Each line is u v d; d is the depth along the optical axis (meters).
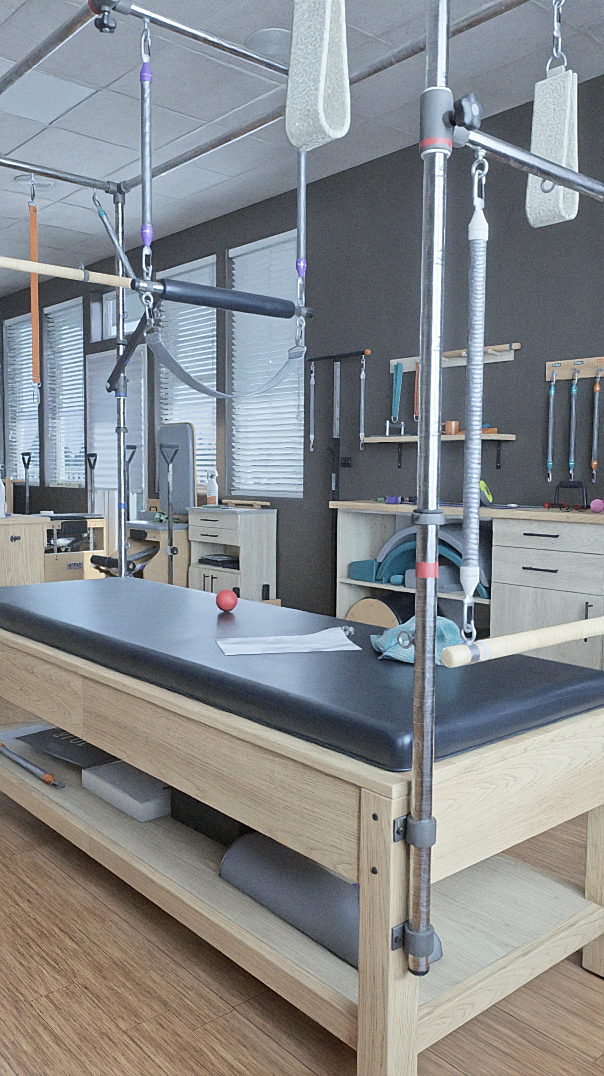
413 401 4.936
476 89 4.148
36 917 2.026
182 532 6.237
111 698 1.961
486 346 4.535
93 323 7.848
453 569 4.384
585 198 4.066
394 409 4.955
